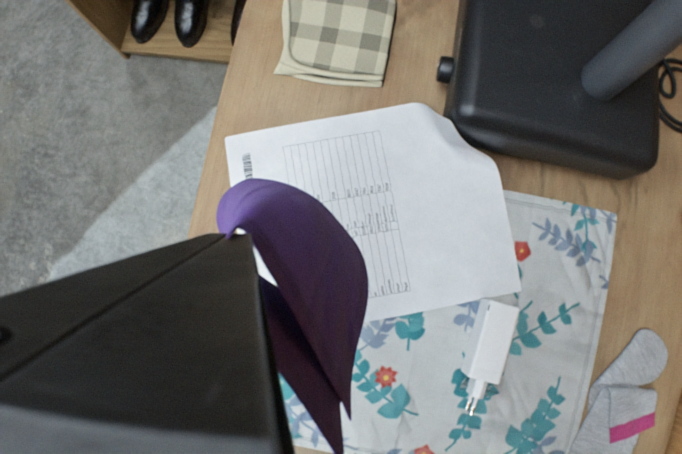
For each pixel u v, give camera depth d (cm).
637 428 45.7
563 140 41.3
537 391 46.9
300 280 15.0
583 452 45.7
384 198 49.1
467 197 48.9
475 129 42.5
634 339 46.4
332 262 18.8
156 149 143.6
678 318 47.2
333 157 49.7
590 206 48.7
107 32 129.9
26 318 5.1
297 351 14.7
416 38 50.9
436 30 50.9
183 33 133.2
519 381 47.1
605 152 41.2
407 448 46.8
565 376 47.0
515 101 41.3
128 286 6.7
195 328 5.1
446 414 47.0
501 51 41.7
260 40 51.4
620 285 47.8
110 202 142.5
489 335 44.0
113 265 8.0
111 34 132.4
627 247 48.1
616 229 48.3
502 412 46.8
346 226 49.0
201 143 143.3
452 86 43.9
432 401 47.2
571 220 48.4
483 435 46.7
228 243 10.4
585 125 40.9
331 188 49.4
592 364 46.9
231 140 50.3
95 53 147.5
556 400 46.8
